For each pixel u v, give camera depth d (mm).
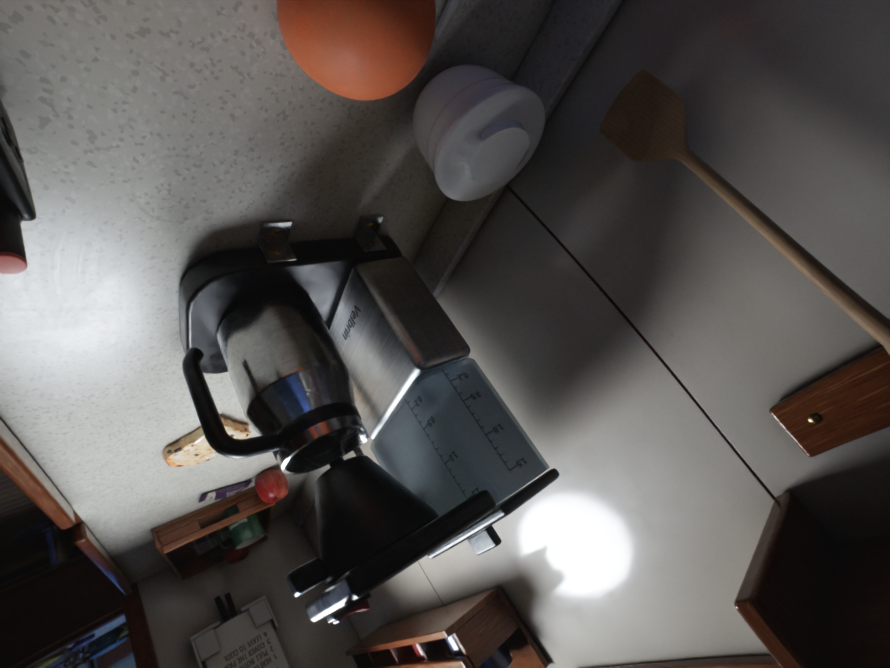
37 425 433
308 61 229
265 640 1109
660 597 445
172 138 289
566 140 417
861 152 261
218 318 425
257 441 366
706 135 324
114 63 237
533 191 461
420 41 233
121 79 245
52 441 467
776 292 313
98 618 1892
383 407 494
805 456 319
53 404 423
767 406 334
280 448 383
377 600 1055
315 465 444
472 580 711
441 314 484
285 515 1392
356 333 504
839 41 258
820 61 265
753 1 283
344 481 373
